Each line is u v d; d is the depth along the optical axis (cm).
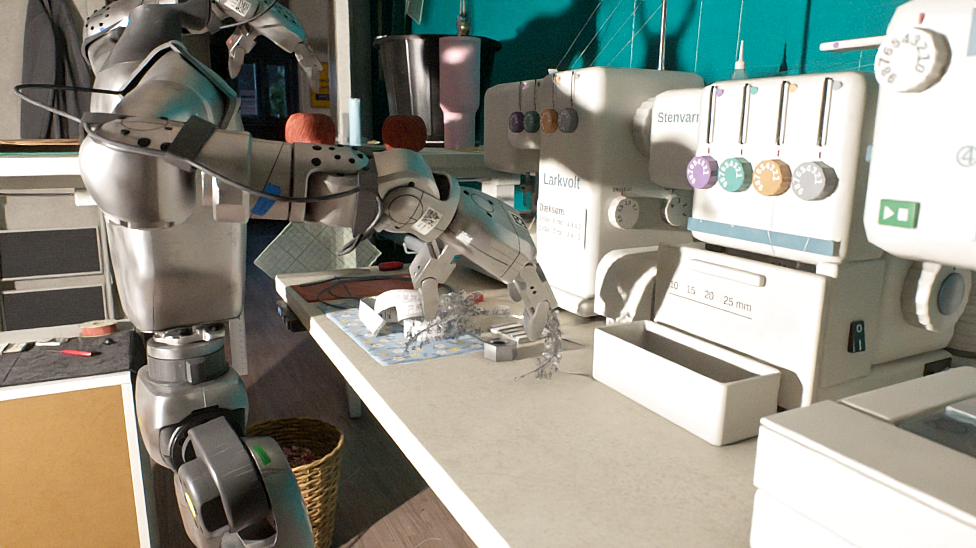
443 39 140.6
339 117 223.1
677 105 65.1
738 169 53.8
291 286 96.8
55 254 260.3
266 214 47.4
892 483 26.9
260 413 248.6
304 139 109.7
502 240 52.7
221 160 44.1
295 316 91.0
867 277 49.9
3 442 106.7
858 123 46.3
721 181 55.6
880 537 27.5
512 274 54.5
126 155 42.8
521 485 42.9
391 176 48.5
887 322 52.2
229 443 72.7
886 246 32.0
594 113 75.1
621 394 58.1
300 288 95.6
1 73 247.9
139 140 43.3
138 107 49.4
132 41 67.9
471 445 48.3
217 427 74.9
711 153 57.8
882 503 27.3
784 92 50.3
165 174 44.5
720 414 47.7
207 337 77.2
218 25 90.5
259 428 172.3
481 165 121.7
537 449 47.8
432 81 158.3
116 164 43.1
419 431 50.5
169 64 57.2
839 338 49.7
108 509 116.0
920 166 29.7
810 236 49.6
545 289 56.8
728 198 56.5
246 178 44.8
